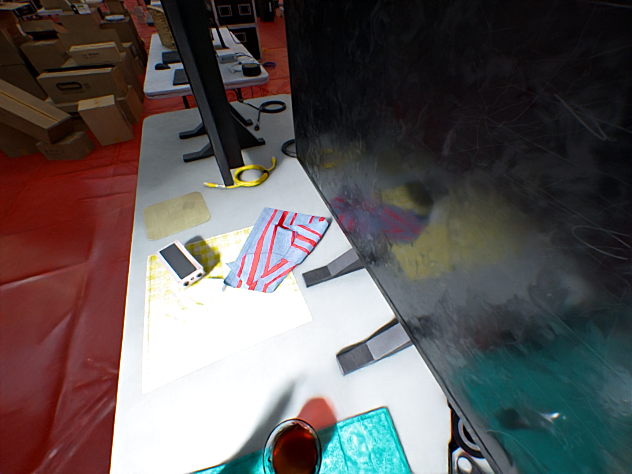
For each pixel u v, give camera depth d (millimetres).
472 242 243
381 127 328
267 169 921
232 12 3446
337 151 482
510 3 161
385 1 260
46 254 1617
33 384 1124
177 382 464
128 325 537
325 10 377
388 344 471
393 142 313
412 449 397
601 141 140
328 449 395
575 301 174
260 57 3925
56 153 2319
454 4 194
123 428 420
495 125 191
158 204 793
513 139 182
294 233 684
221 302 569
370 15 287
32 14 7498
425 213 295
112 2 4115
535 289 198
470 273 256
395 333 473
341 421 422
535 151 171
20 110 2087
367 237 464
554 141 160
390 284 431
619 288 150
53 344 1239
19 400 1083
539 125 165
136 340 516
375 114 332
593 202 150
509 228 204
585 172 150
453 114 222
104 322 1311
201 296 579
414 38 239
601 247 153
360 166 412
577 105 145
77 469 935
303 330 525
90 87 2598
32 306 1376
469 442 399
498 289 230
